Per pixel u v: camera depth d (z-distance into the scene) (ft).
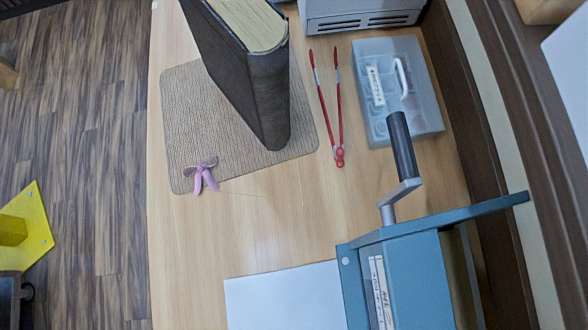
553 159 0.516
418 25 2.006
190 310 1.517
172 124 1.780
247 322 1.488
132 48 5.215
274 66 1.025
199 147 1.743
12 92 4.999
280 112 1.352
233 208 1.663
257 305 1.511
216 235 1.623
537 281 1.232
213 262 1.585
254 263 1.587
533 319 1.228
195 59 1.900
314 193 1.689
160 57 1.920
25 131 4.779
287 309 1.508
